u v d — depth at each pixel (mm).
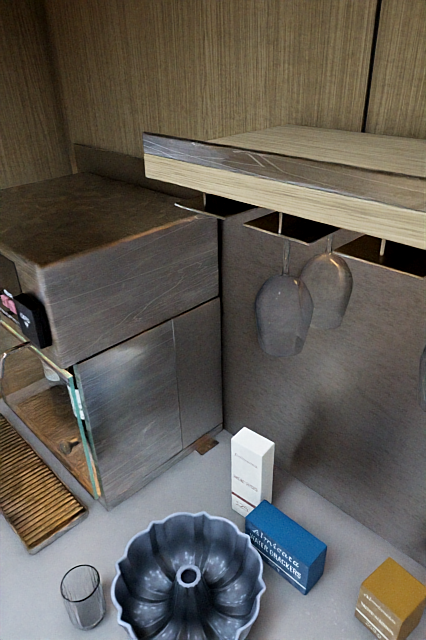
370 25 638
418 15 593
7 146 1217
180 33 881
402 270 406
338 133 686
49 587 910
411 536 917
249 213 909
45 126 1266
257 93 808
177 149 553
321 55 702
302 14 700
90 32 1070
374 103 672
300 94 750
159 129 1023
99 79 1110
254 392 1109
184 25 868
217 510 1049
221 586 898
